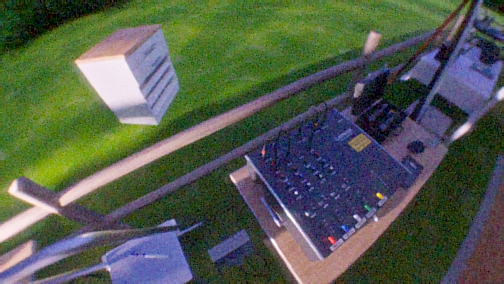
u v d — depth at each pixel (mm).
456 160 1608
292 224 602
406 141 924
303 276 595
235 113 1075
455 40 762
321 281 579
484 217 1203
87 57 1479
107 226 1125
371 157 683
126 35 1720
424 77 1616
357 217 539
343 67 1347
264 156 702
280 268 1207
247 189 815
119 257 616
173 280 571
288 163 690
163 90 2355
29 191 635
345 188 614
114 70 1537
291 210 582
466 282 944
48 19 7294
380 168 651
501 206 1226
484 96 1176
